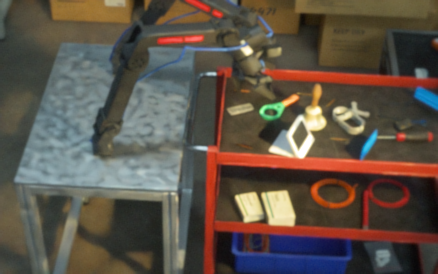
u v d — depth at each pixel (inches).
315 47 172.88
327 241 123.85
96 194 96.46
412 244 124.02
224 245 122.95
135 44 89.19
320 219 110.02
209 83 162.81
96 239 131.80
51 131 102.24
